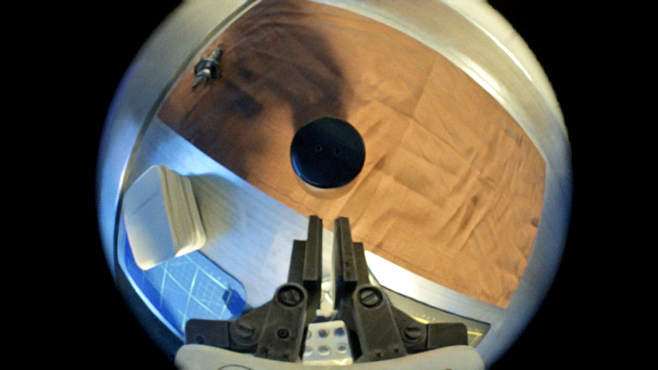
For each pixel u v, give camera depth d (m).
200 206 0.196
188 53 0.217
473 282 0.199
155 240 0.127
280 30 0.222
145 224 0.128
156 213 0.130
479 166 0.214
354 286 0.069
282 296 0.062
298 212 0.200
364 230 0.200
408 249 0.200
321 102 0.212
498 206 0.211
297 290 0.066
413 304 0.192
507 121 0.226
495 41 0.147
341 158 0.122
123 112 0.201
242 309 0.187
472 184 0.211
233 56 0.208
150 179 0.133
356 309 0.059
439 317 0.191
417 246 0.201
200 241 0.180
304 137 0.123
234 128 0.205
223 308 0.183
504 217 0.210
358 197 0.203
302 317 0.055
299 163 0.122
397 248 0.200
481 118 0.222
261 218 0.199
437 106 0.219
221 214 0.197
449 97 0.222
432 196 0.207
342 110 0.212
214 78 0.204
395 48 0.226
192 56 0.230
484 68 0.211
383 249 0.199
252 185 0.200
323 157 0.121
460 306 0.197
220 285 0.186
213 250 0.193
